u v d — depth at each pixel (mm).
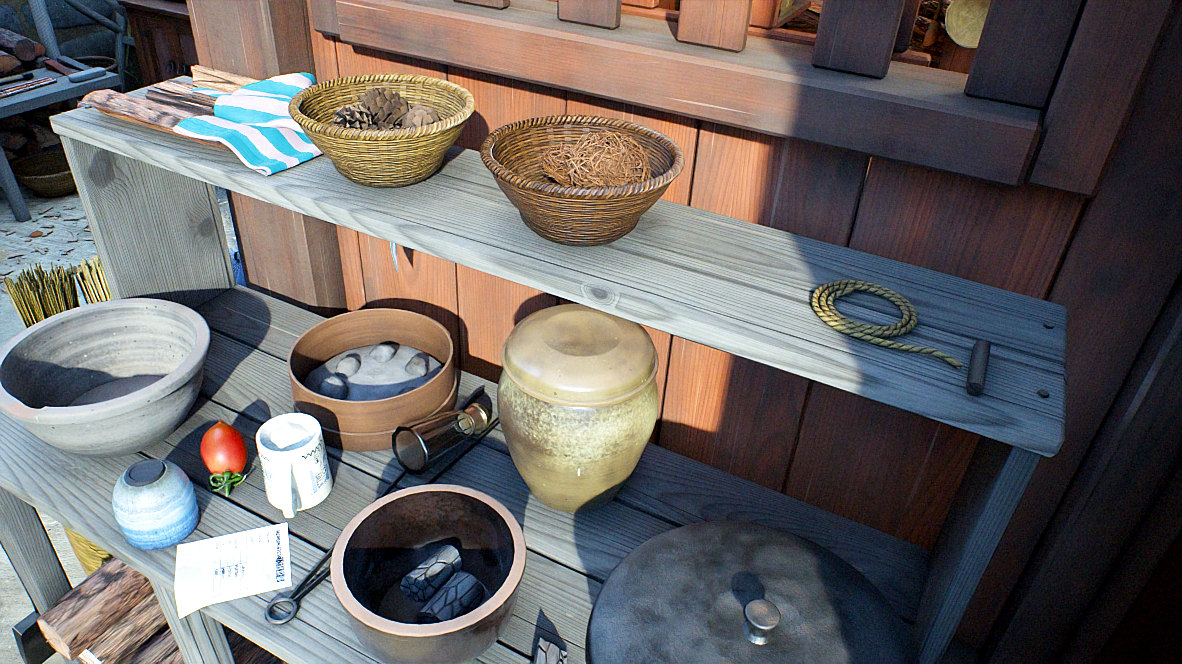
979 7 2911
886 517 1160
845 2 848
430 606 838
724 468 1264
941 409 654
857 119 852
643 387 916
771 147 979
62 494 1004
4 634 1690
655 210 917
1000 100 824
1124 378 908
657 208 922
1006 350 715
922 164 842
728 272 806
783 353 701
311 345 1194
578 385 884
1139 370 873
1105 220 839
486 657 847
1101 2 719
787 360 703
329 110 966
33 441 1079
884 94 832
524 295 1290
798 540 803
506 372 928
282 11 1183
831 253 851
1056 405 651
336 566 803
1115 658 877
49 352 1112
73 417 956
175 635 1006
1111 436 896
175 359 1183
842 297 778
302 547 956
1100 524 939
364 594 872
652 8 1066
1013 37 790
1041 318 763
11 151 3431
